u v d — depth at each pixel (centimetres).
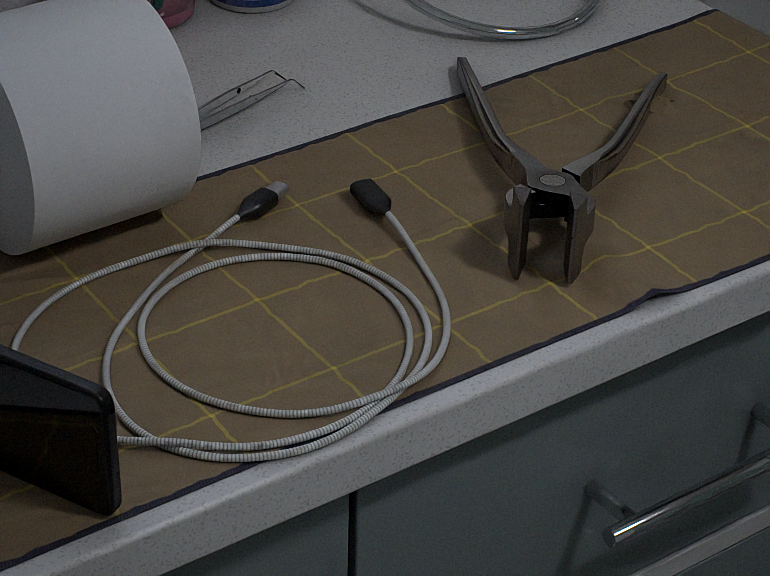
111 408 74.7
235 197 100.2
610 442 98.2
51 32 89.6
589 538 101.6
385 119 108.1
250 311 91.0
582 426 95.9
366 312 91.2
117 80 89.7
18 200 90.1
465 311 91.5
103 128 89.2
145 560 78.0
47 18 90.5
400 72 113.5
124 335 88.9
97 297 91.7
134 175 91.3
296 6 121.1
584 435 96.4
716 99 111.3
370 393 85.6
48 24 90.1
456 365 87.7
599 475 99.1
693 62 115.5
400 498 89.7
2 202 92.1
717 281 94.6
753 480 109.2
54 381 74.7
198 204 99.5
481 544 95.7
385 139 106.1
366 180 99.8
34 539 76.5
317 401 85.0
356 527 88.9
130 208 93.4
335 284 93.2
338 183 101.7
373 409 84.0
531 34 117.3
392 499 89.4
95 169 89.6
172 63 91.3
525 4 122.3
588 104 110.4
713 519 108.6
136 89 90.1
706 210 100.3
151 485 79.6
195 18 119.1
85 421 75.0
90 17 91.0
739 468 99.9
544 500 97.2
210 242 95.0
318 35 117.5
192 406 84.4
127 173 91.0
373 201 98.1
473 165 103.8
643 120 106.7
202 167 103.0
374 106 109.6
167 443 81.1
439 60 115.0
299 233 97.3
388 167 103.4
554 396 89.7
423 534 92.3
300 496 82.0
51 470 77.9
